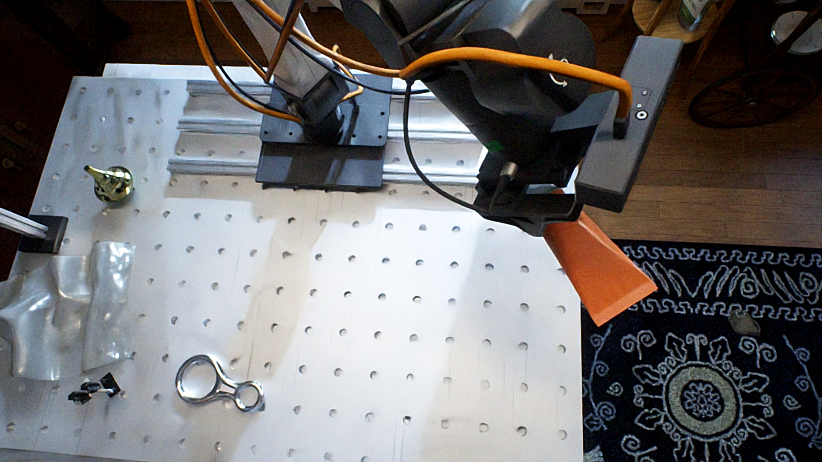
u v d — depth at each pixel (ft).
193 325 2.466
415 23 1.045
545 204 1.304
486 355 2.316
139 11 6.890
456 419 2.244
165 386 2.388
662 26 5.033
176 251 2.588
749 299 5.141
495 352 2.317
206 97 2.853
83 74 5.669
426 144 2.659
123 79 2.933
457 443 2.215
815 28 4.944
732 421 4.823
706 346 5.039
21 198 4.792
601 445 4.847
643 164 5.675
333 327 2.409
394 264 2.478
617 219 5.511
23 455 2.213
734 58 5.978
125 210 2.681
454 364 2.315
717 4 5.788
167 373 2.406
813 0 5.114
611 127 1.074
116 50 6.723
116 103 2.887
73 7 5.773
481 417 2.239
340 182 2.537
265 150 2.624
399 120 2.714
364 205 2.583
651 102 1.071
